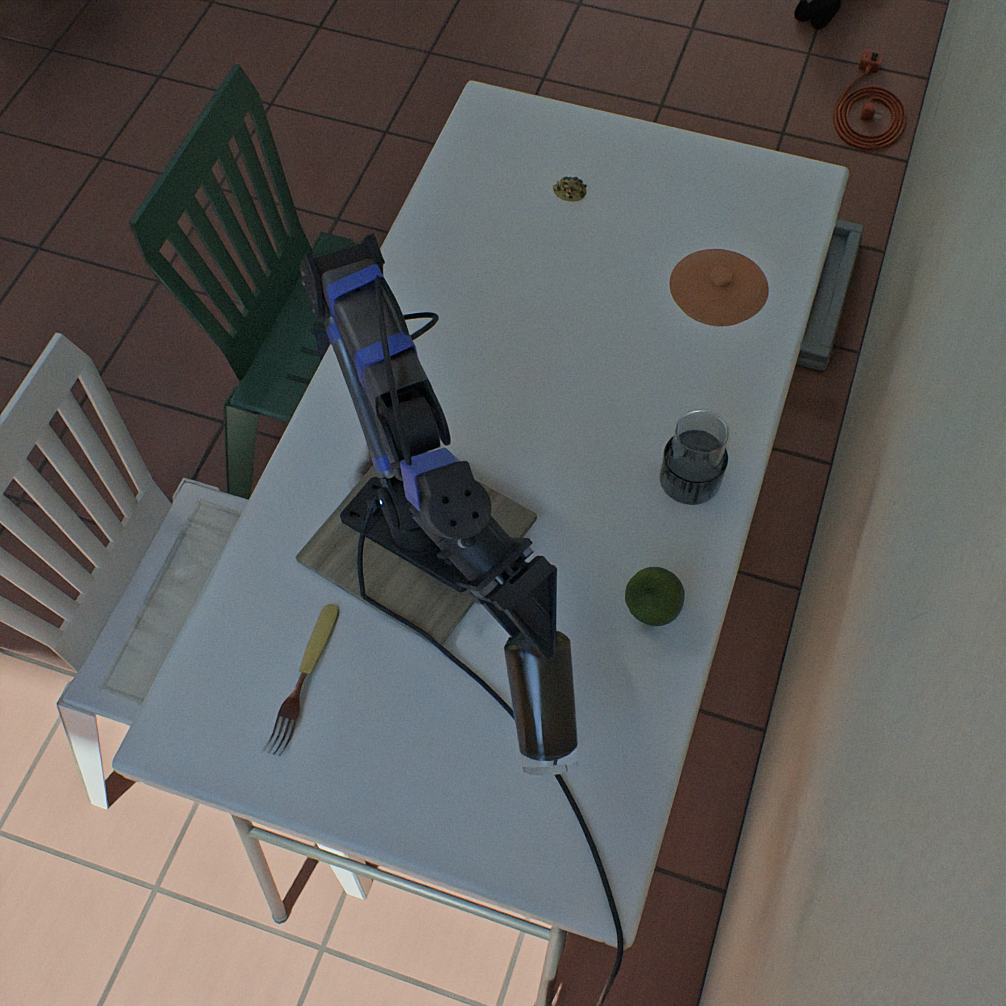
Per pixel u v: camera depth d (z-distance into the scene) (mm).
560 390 1670
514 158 1891
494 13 3182
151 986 1983
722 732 2199
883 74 3065
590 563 1535
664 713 1435
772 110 3001
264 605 1506
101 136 2956
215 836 2104
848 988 946
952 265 1587
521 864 1347
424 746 1415
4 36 3135
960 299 1429
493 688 1451
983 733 779
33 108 3004
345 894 2057
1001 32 1833
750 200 1846
